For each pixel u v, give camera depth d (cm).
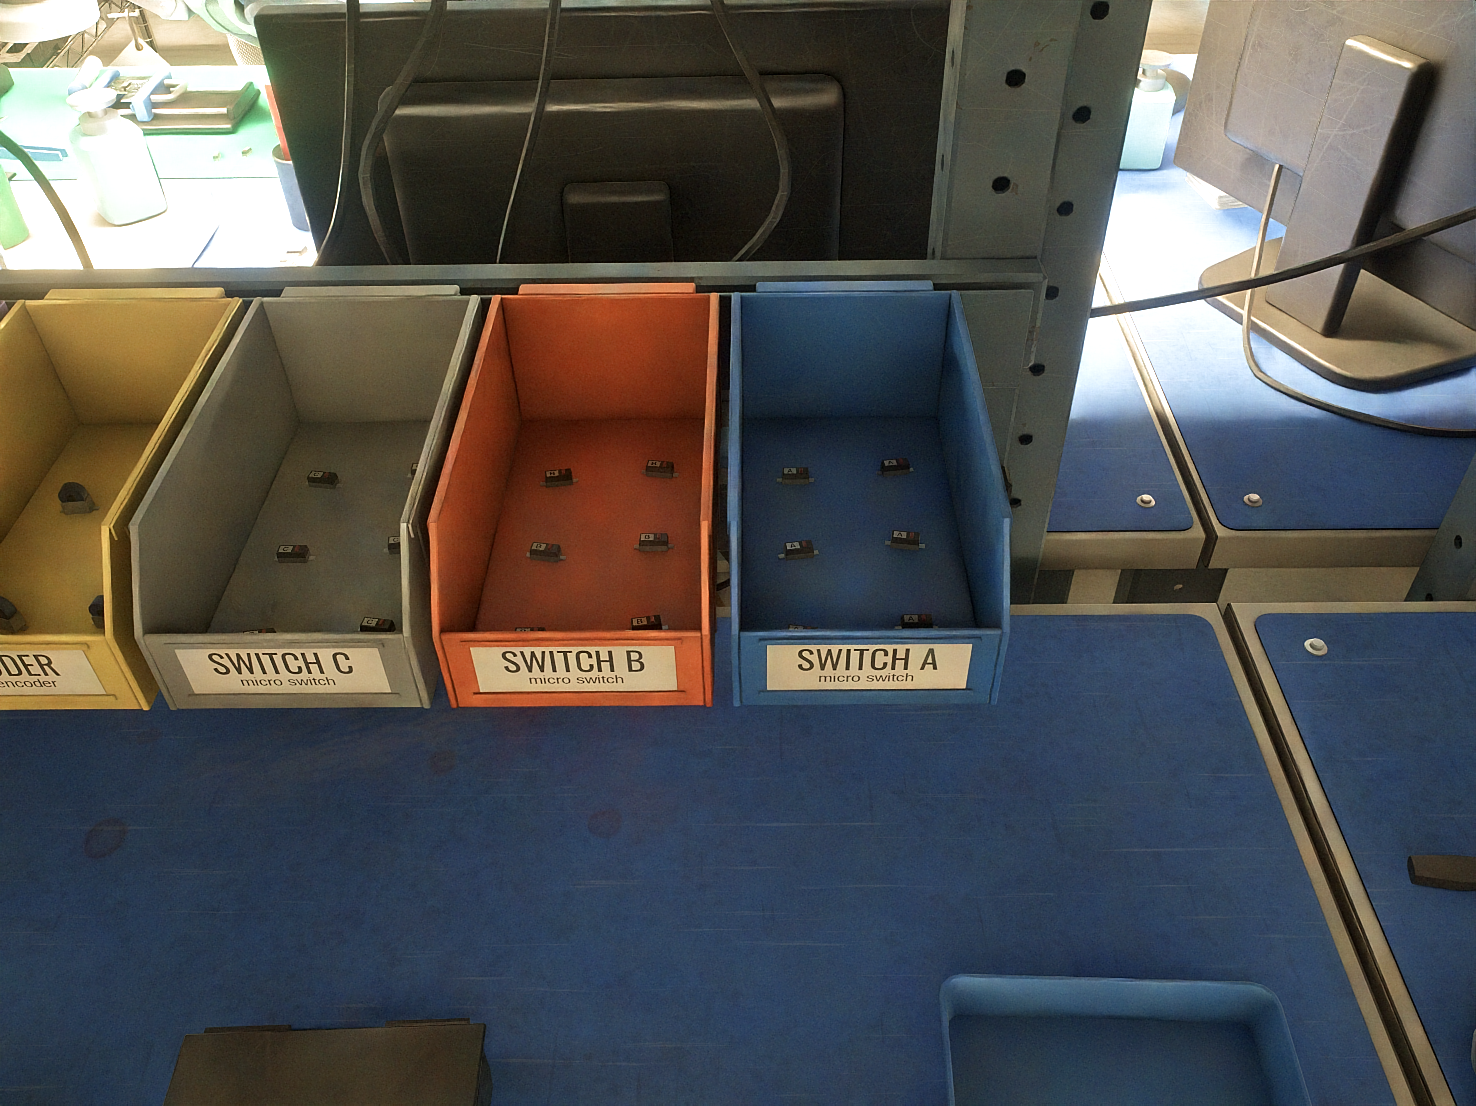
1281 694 71.7
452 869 63.5
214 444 53.2
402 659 47.6
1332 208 98.9
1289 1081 52.5
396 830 65.3
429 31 57.2
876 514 57.3
